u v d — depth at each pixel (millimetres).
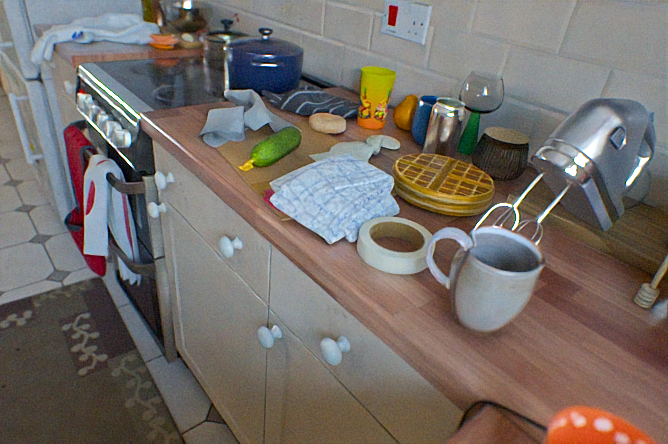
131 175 1164
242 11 1643
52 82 1814
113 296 1780
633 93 778
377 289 559
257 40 1229
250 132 953
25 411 1330
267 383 901
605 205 628
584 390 455
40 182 2300
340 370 668
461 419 454
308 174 674
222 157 841
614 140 563
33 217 2184
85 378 1443
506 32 918
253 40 1229
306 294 685
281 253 710
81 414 1338
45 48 1499
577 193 609
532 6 867
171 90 1187
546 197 784
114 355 1531
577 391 453
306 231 655
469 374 458
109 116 1134
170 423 1341
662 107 753
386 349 567
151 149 1058
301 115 1087
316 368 725
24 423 1299
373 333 546
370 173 702
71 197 2072
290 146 841
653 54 743
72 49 1404
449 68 1043
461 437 396
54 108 1860
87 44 1478
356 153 906
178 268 1172
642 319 560
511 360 480
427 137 900
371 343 589
